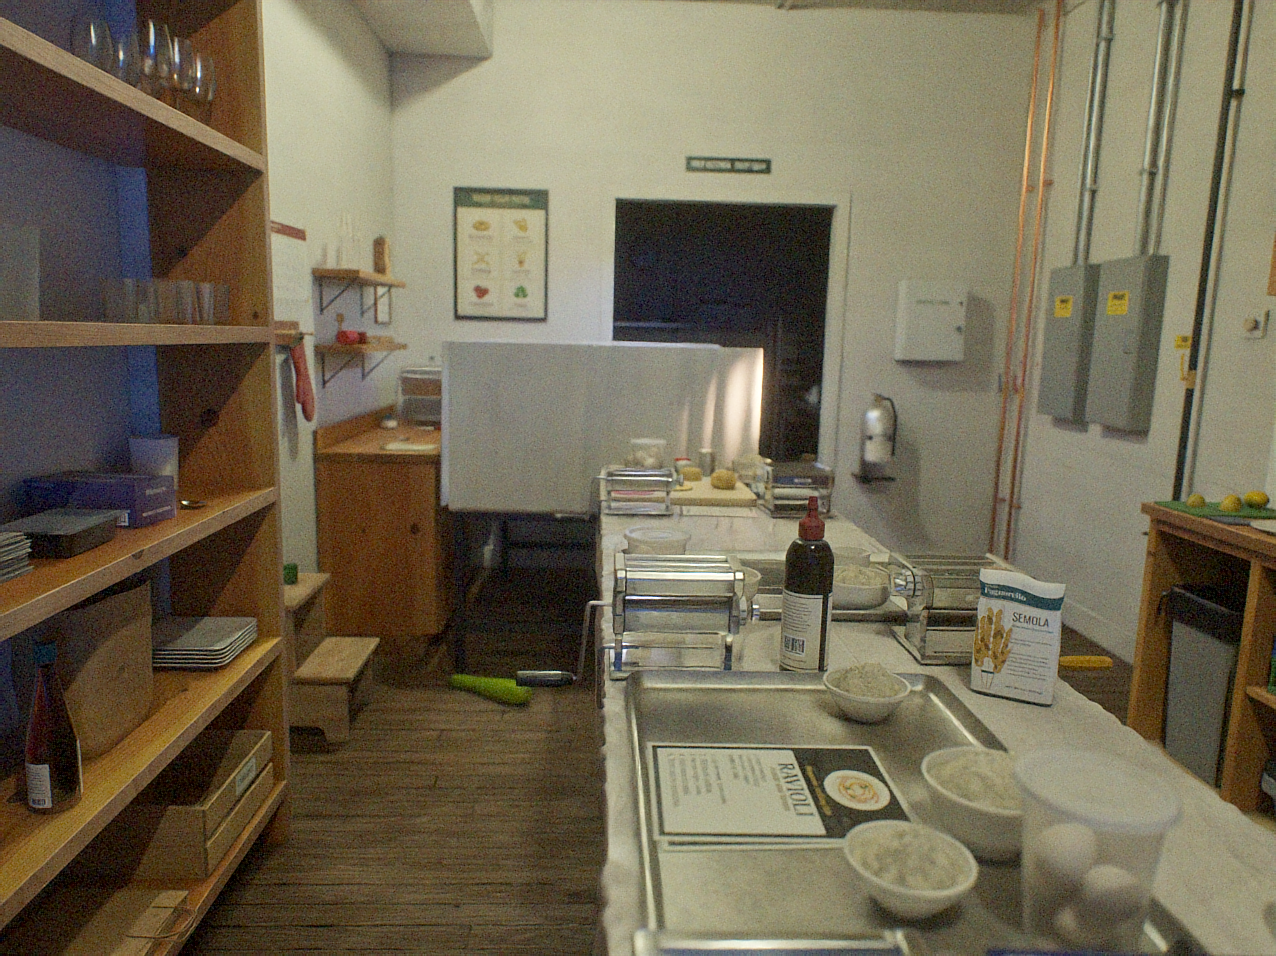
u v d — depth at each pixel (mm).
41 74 1383
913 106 5139
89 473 1917
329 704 3072
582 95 5059
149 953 1751
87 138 1857
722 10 5018
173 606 2372
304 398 3448
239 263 2241
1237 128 3475
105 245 2162
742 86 5086
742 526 2425
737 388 3546
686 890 819
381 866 2390
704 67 5061
